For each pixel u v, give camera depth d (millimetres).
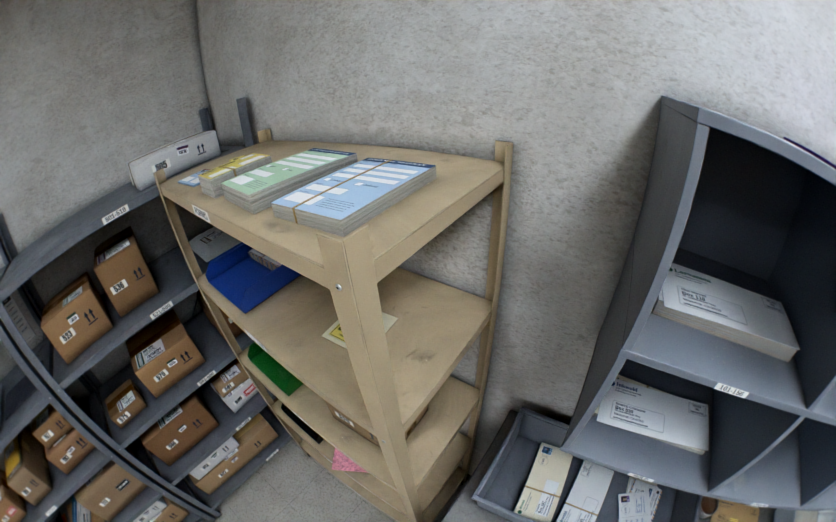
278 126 928
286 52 746
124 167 915
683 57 303
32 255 483
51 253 491
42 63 391
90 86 645
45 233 641
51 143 576
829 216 167
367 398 422
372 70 637
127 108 835
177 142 874
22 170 480
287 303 790
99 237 887
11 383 425
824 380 129
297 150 774
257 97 921
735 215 350
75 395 807
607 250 542
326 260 296
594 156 477
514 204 616
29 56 313
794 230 265
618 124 425
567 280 626
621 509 591
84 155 733
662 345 282
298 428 1236
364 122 727
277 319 739
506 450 757
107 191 875
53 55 422
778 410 204
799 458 216
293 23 678
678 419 404
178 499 970
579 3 353
